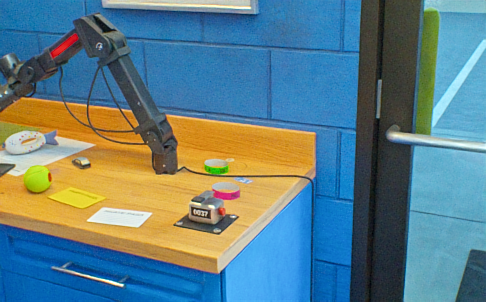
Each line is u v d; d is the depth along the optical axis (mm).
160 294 1394
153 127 1647
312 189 1659
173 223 1406
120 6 1853
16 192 1591
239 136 1806
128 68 1643
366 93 1625
